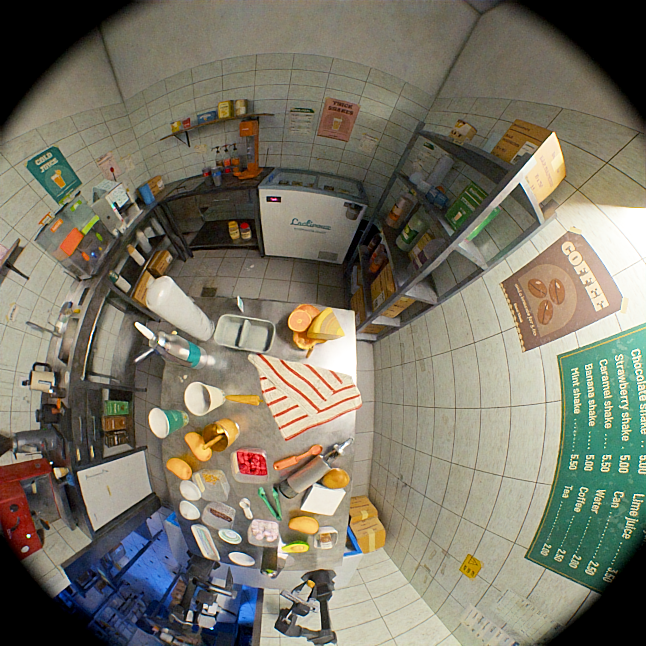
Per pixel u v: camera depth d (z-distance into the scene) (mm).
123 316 903
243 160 908
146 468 569
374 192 1338
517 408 262
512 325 342
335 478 363
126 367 775
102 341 596
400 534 460
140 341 906
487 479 246
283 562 172
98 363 522
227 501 296
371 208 1552
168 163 567
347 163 1040
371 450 1232
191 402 320
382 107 410
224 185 817
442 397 672
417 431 785
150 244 905
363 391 1417
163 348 255
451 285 680
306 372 524
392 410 1100
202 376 443
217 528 218
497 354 405
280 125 620
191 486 269
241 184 841
